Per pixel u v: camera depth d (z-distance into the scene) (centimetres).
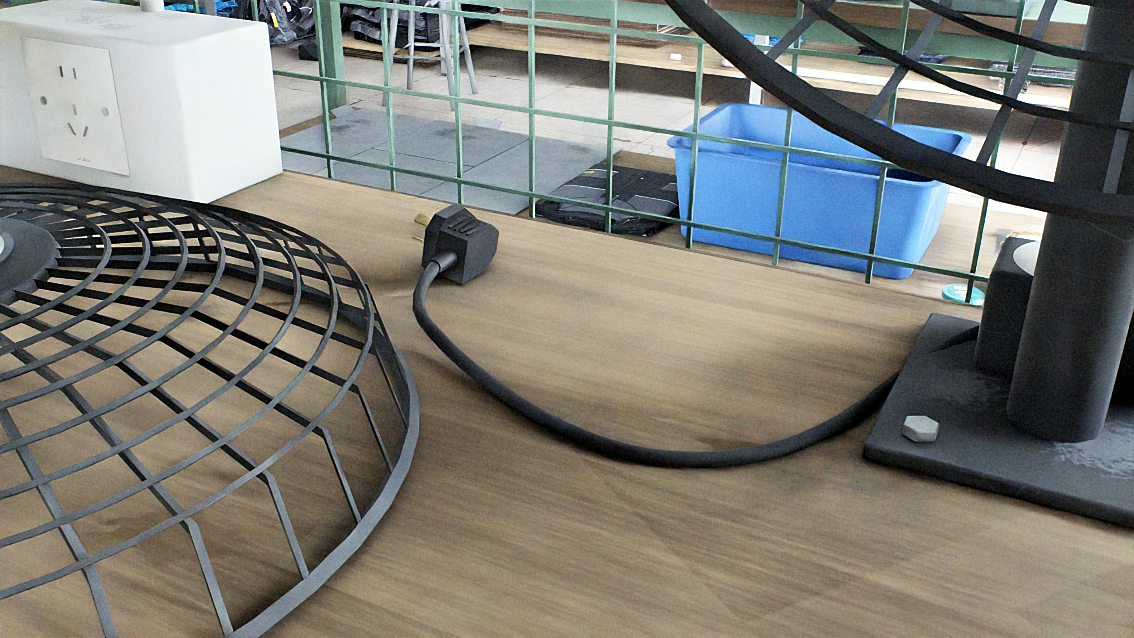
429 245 62.3
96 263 44.8
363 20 474.0
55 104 75.9
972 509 43.6
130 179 75.3
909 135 225.9
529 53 73.2
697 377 53.2
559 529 42.1
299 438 38.7
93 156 76.1
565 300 61.1
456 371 53.5
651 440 48.0
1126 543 41.7
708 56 403.8
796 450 47.1
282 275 63.8
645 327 58.1
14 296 41.5
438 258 60.8
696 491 44.5
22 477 44.9
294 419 39.9
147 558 40.2
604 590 38.9
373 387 52.0
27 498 43.5
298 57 466.1
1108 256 43.1
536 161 265.5
